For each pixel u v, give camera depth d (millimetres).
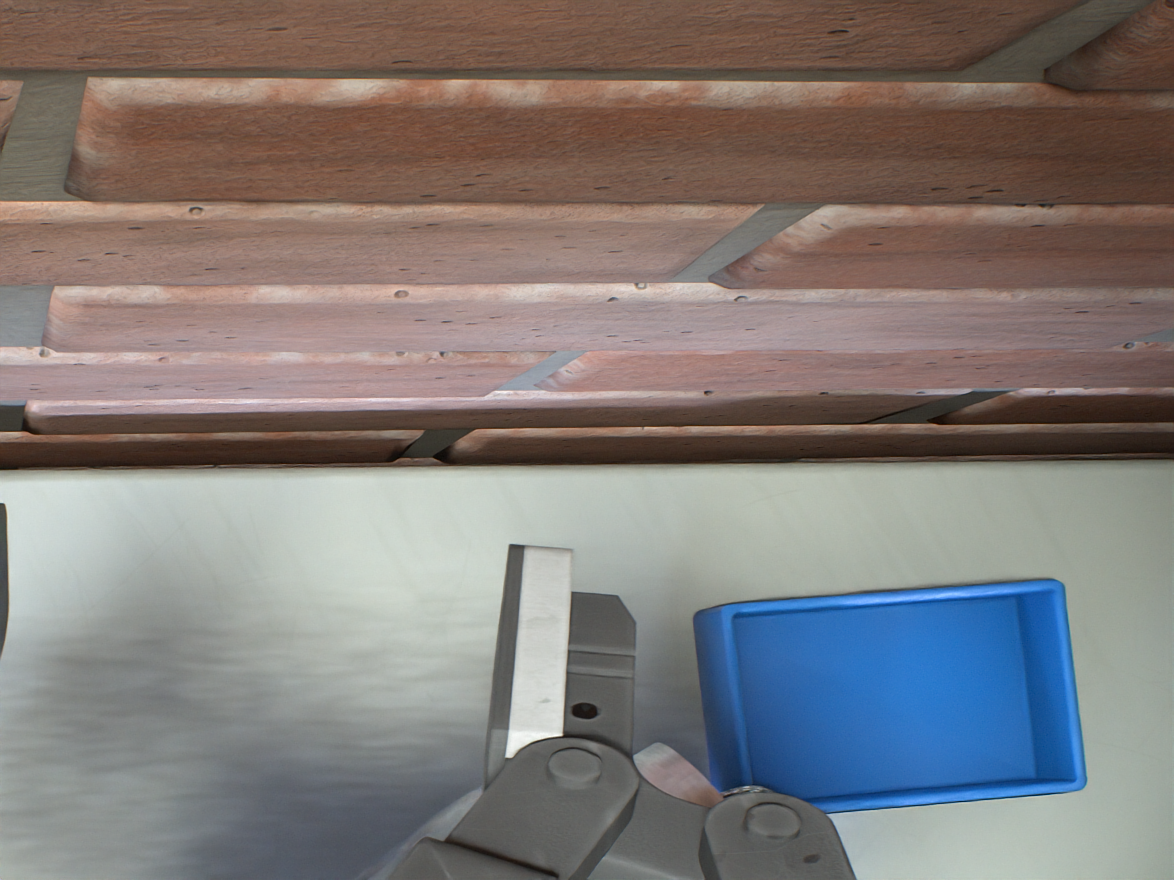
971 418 812
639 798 288
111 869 738
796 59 373
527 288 564
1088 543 773
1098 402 780
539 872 265
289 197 455
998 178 453
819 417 807
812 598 733
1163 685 774
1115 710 772
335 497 748
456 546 752
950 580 768
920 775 762
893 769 761
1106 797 771
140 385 684
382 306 569
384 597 749
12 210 470
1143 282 561
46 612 738
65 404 727
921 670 763
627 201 466
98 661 739
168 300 558
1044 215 492
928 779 762
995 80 396
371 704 747
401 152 423
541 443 848
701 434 837
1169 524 776
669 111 399
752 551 761
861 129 414
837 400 766
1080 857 769
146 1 336
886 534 766
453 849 266
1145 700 773
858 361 679
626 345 633
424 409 759
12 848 735
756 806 278
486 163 432
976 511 769
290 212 476
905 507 767
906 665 762
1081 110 405
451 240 500
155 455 856
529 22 350
